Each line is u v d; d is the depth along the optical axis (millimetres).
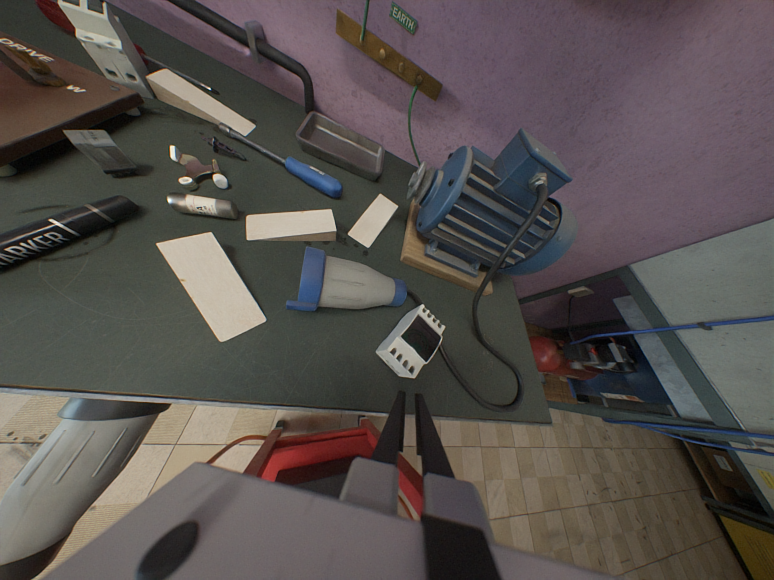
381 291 208
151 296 166
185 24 322
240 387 163
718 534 1459
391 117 403
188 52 326
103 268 162
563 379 1277
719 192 456
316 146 314
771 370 444
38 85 184
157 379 146
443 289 319
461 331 293
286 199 271
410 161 480
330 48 326
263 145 300
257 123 316
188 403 148
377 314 248
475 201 222
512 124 389
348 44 320
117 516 520
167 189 212
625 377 1123
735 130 356
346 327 224
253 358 176
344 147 383
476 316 280
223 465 634
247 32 298
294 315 206
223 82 328
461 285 334
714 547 1381
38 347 131
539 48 299
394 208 327
